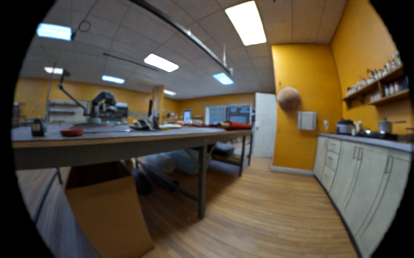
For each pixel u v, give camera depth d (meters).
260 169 2.262
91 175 0.481
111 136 0.324
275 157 2.117
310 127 1.662
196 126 2.048
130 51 2.230
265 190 1.411
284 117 2.013
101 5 0.555
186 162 1.966
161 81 4.917
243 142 1.897
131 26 1.370
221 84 5.324
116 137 0.329
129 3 0.814
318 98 1.578
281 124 2.052
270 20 1.315
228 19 1.503
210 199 1.239
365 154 0.368
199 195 0.884
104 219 0.268
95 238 0.188
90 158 0.240
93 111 0.679
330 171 0.960
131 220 0.394
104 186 0.311
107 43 1.578
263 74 3.720
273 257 0.410
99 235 0.213
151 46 2.235
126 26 1.318
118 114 5.308
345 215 0.387
